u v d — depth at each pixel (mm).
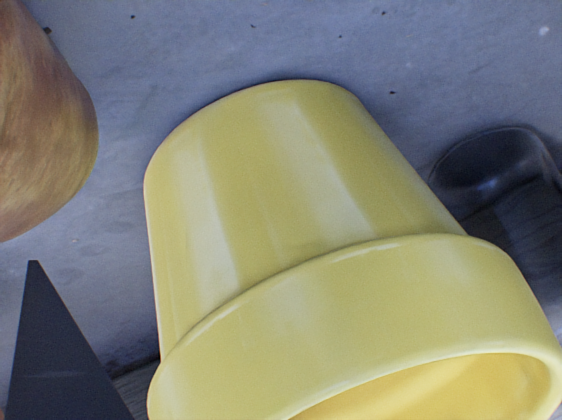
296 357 294
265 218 322
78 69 328
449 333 296
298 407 290
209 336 308
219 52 342
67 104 276
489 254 322
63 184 288
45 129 264
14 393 184
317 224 318
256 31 340
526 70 398
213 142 344
